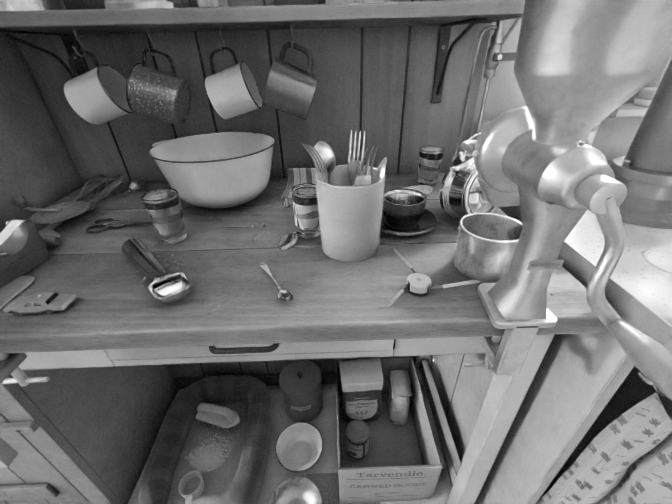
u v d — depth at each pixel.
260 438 1.035
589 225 0.548
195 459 1.053
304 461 1.081
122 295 0.451
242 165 0.594
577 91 0.259
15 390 0.661
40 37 0.689
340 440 1.134
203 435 1.120
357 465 1.065
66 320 0.411
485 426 0.661
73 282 0.480
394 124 0.797
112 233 0.609
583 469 0.525
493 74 0.699
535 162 0.309
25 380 0.474
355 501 0.973
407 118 0.790
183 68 0.724
